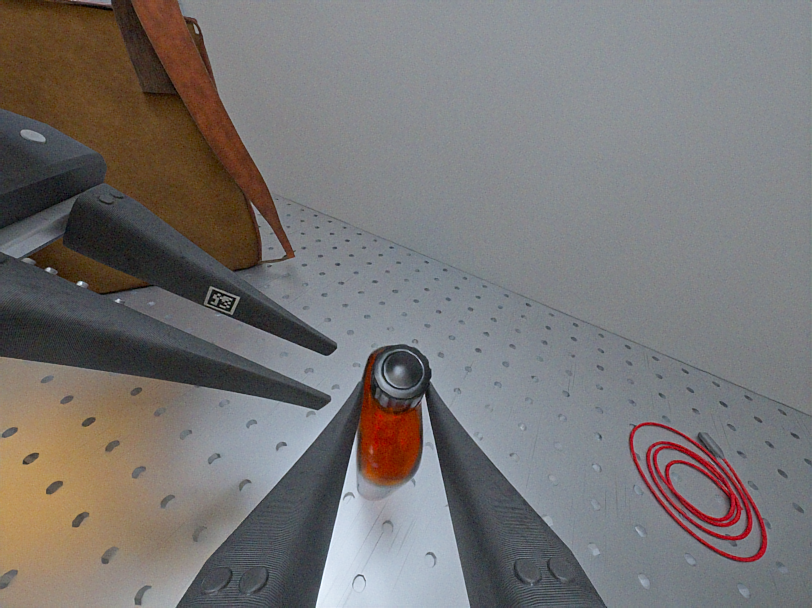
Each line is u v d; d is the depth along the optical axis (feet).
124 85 1.174
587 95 1.424
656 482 1.232
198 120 1.252
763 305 1.510
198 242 1.678
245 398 1.271
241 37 2.186
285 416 1.236
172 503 0.991
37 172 0.317
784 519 1.197
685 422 1.503
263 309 0.493
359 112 2.043
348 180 2.395
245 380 0.404
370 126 2.058
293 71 2.125
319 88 2.095
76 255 1.421
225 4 2.108
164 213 1.509
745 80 1.167
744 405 1.651
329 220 2.651
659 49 1.236
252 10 2.032
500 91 1.587
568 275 1.925
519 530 0.199
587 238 1.755
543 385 1.558
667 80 1.271
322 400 0.472
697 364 1.819
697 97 1.254
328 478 0.270
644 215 1.561
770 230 1.355
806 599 0.999
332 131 2.228
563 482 1.190
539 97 1.519
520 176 1.758
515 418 1.384
